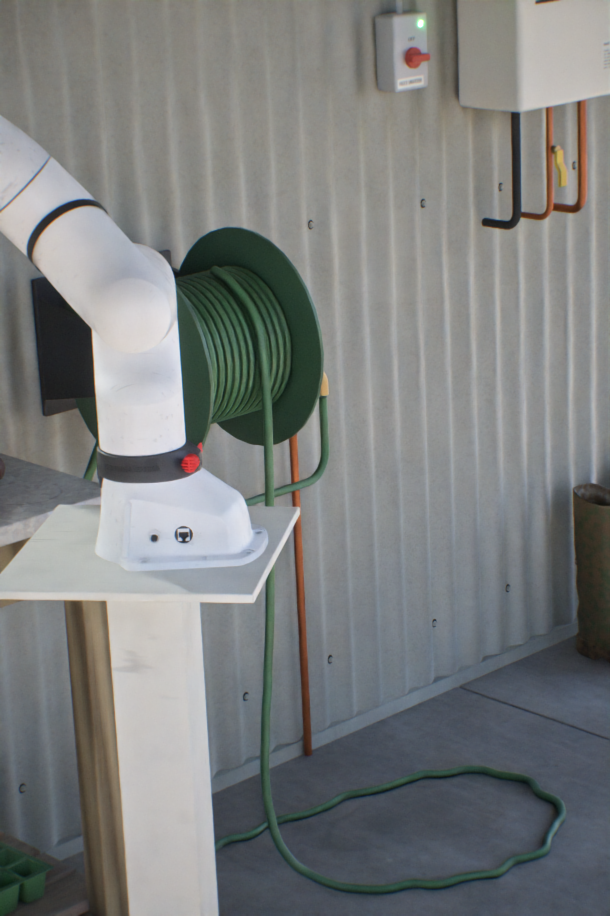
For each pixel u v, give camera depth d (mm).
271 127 4124
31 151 2739
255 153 4107
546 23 4317
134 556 2864
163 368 2853
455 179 4492
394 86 4235
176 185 3985
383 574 4574
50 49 3740
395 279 4431
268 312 3728
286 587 4366
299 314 3723
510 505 4809
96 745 3375
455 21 4400
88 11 3776
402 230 4415
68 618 3341
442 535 4665
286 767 4427
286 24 4091
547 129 4499
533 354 4763
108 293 2712
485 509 4756
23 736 3996
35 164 2735
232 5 4000
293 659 4417
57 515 3071
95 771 3387
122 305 2706
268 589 3807
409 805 4243
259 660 4355
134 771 2980
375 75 4274
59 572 2851
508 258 4647
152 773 2977
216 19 3983
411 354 4493
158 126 3935
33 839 4058
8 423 3826
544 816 4177
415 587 4642
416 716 4635
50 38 3735
